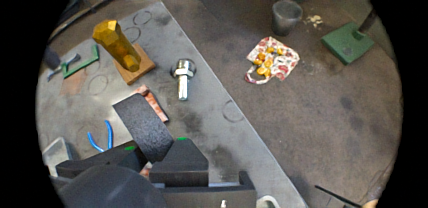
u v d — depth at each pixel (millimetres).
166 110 434
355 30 1478
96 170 68
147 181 75
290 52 1534
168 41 518
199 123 417
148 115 144
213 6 1827
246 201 81
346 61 1434
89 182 58
